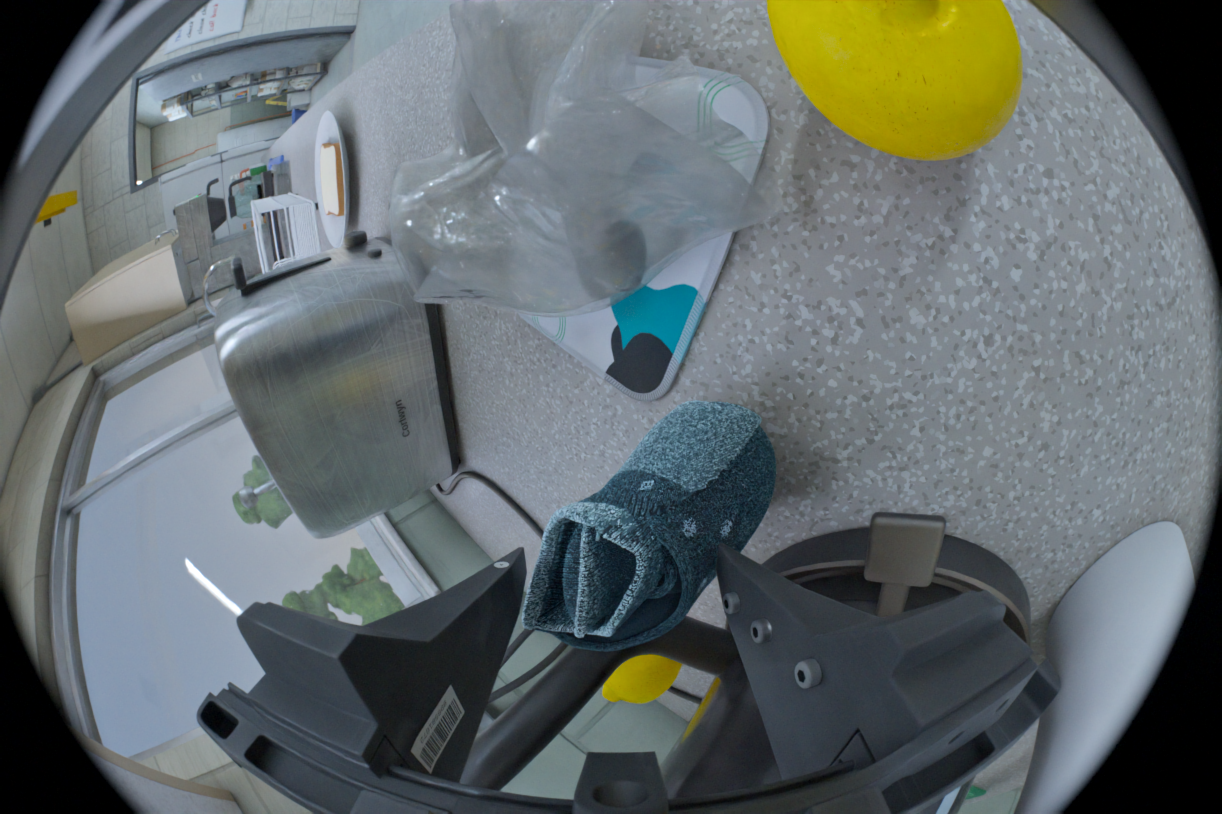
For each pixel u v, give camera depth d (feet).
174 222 4.138
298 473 0.836
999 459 0.284
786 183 0.365
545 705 0.383
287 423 0.764
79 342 1.833
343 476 0.957
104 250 3.478
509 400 0.949
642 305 0.557
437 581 1.544
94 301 1.962
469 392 1.093
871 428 0.402
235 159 4.708
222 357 0.608
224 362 0.610
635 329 0.584
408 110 0.790
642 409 0.657
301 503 0.876
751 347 0.480
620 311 0.589
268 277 0.772
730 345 0.501
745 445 0.417
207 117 8.615
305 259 0.916
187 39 2.457
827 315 0.396
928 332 0.317
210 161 4.230
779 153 0.354
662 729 1.097
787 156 0.349
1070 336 0.184
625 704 1.186
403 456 1.110
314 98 10.226
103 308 2.158
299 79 8.489
